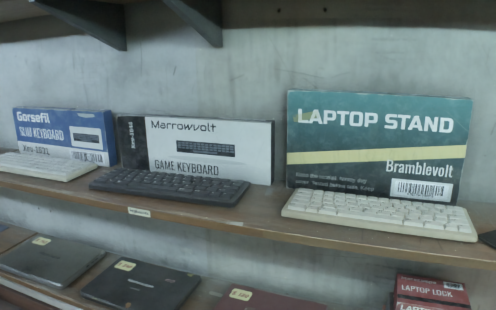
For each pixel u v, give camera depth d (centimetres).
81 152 108.3
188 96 96.1
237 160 90.5
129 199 82.4
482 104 71.4
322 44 80.1
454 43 70.0
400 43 74.0
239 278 108.2
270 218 72.5
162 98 99.2
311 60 82.1
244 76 89.0
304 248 97.2
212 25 81.5
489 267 54.7
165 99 99.0
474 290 83.3
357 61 78.5
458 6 67.6
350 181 81.6
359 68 78.8
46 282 104.6
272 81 86.8
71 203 126.1
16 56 115.6
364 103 75.5
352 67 79.2
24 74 116.5
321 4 77.5
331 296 98.7
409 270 88.2
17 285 155.5
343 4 75.8
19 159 107.2
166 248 115.3
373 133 76.6
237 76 89.6
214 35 83.0
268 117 89.9
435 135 72.2
